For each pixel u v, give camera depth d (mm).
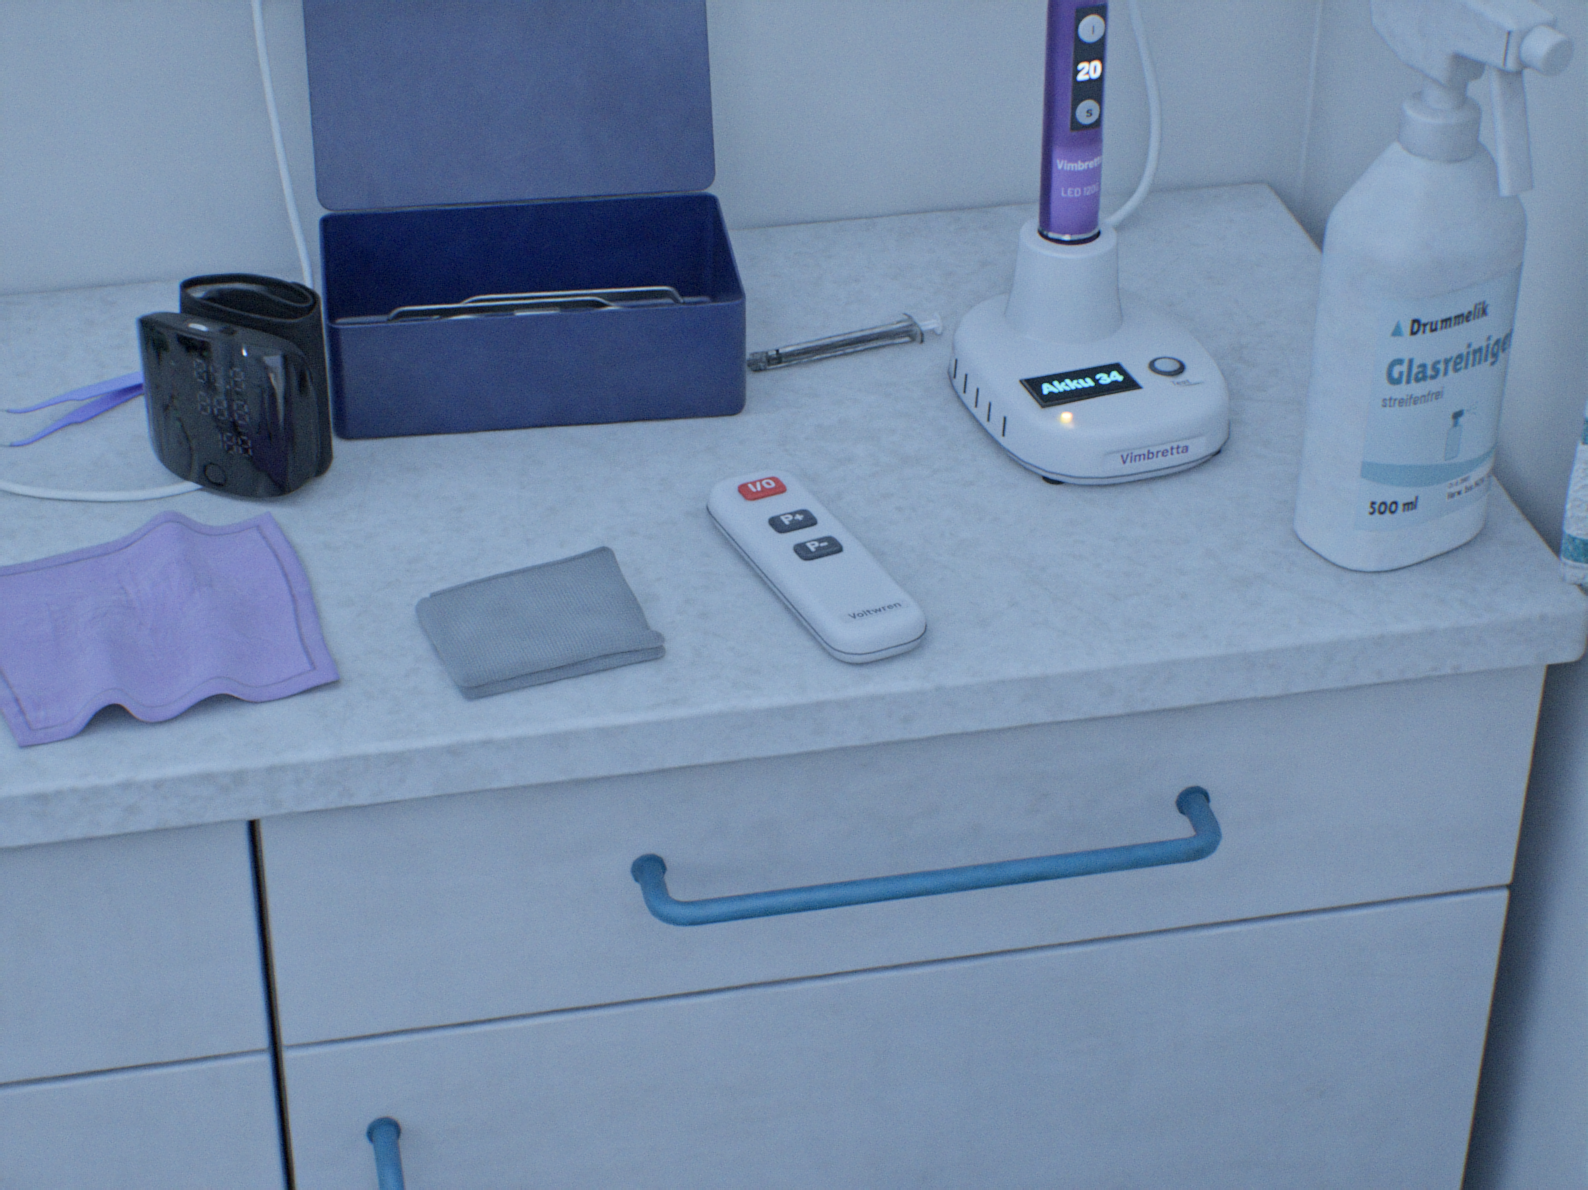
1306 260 1638
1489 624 1367
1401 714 1417
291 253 1622
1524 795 1458
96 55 1545
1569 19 1385
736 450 1476
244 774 1275
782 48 1619
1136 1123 1516
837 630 1325
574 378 1477
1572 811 1472
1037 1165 1517
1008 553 1404
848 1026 1446
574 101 1549
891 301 1598
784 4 1606
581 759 1305
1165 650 1343
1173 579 1388
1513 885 1548
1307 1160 1554
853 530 1419
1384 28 1312
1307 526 1403
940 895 1416
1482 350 1353
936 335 1569
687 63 1554
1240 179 1715
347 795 1291
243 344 1389
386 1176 1394
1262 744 1409
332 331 1449
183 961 1349
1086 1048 1484
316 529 1416
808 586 1350
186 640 1332
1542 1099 1542
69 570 1383
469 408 1478
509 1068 1418
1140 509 1436
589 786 1345
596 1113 1442
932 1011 1452
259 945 1378
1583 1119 1497
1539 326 1449
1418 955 1497
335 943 1361
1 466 1459
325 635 1347
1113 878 1432
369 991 1378
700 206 1565
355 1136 1420
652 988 1410
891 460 1469
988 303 1526
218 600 1354
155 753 1276
